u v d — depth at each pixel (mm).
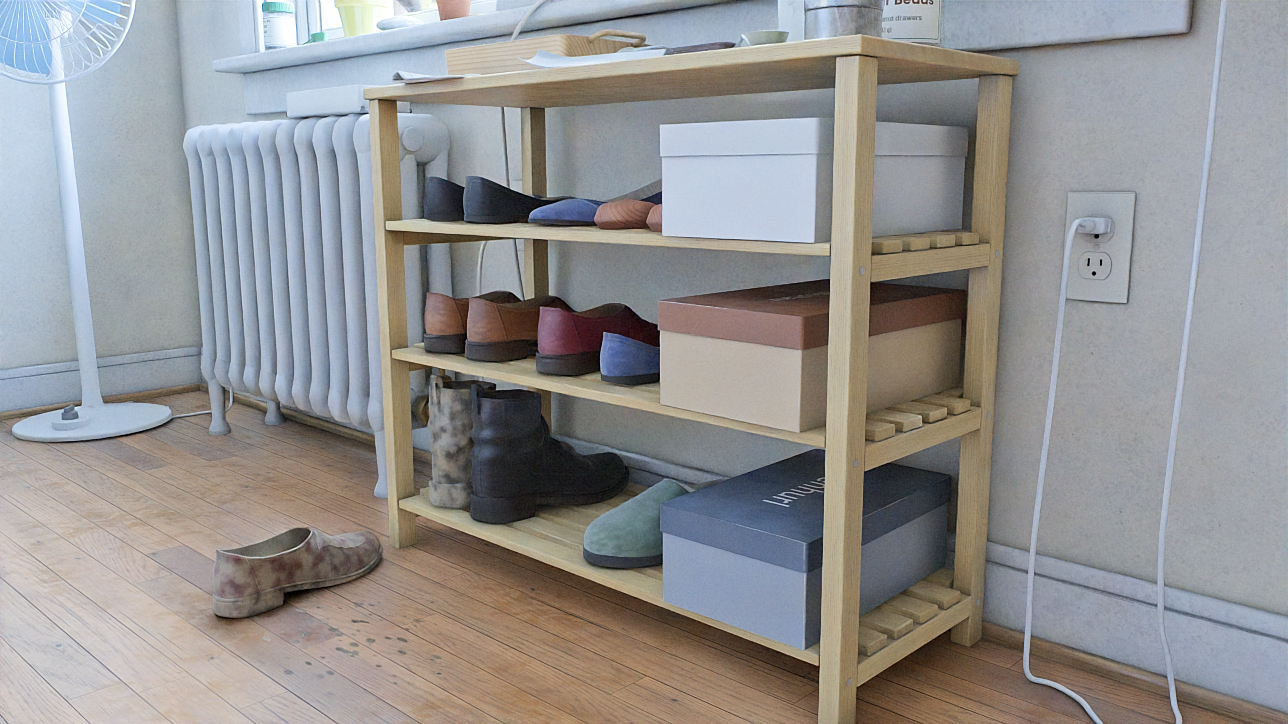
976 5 1153
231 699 1102
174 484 1868
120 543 1570
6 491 1831
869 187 947
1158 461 1100
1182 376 1001
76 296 2246
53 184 2407
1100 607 1147
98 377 2512
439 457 1473
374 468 1963
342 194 1743
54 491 1830
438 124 1769
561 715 1066
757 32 1035
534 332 1417
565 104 1560
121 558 1509
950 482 1240
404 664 1179
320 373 1884
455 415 1460
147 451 2092
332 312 1820
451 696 1106
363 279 1774
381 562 1488
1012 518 1222
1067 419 1161
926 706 1081
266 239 1978
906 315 1109
